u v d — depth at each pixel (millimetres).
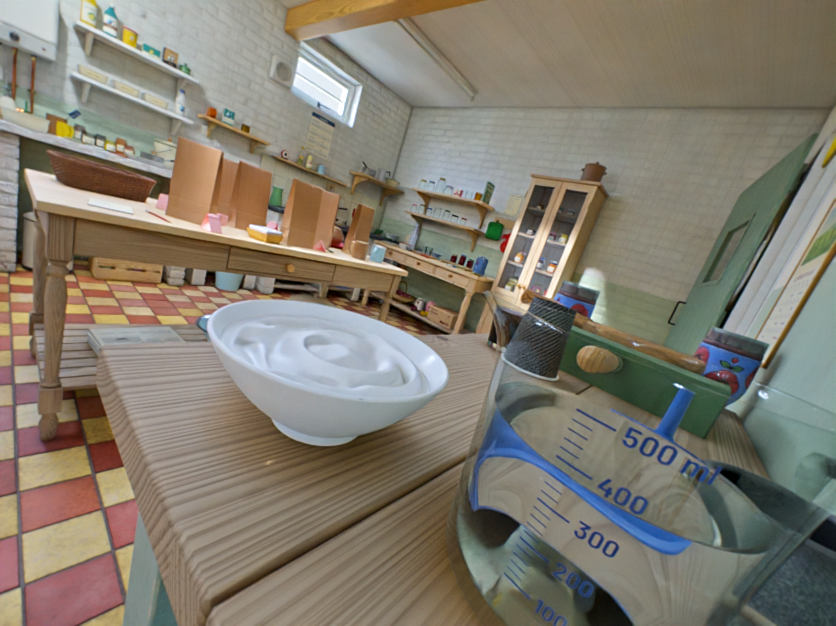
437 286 4285
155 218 1149
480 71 3179
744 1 1744
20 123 2013
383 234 4902
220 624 97
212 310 2633
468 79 3393
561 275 3046
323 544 130
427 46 2970
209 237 1205
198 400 186
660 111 2857
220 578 107
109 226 1029
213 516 126
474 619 119
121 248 1069
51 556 829
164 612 227
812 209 1602
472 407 287
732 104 2534
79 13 2329
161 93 2771
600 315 3125
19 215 2478
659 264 2851
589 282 3187
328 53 3566
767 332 693
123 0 2446
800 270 686
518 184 3632
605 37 2281
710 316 1889
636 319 2948
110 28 2367
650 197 2896
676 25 2013
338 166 4134
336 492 155
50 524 896
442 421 248
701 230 2681
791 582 126
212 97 3016
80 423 1237
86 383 1188
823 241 623
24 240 2269
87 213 961
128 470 158
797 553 127
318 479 159
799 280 651
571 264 3128
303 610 106
